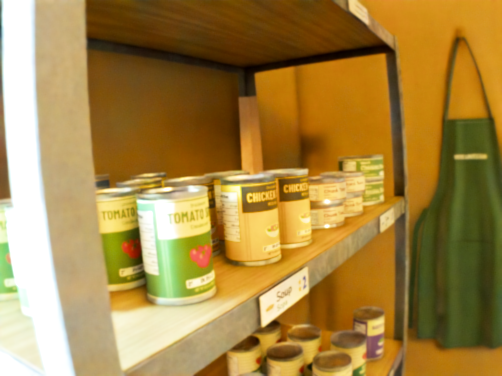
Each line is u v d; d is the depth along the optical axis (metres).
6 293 0.397
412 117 1.312
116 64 0.815
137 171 0.872
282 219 0.558
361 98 1.395
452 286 1.261
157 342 0.297
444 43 1.217
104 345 0.236
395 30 1.295
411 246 1.370
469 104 1.206
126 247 0.425
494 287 1.179
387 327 1.449
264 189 0.483
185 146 1.003
